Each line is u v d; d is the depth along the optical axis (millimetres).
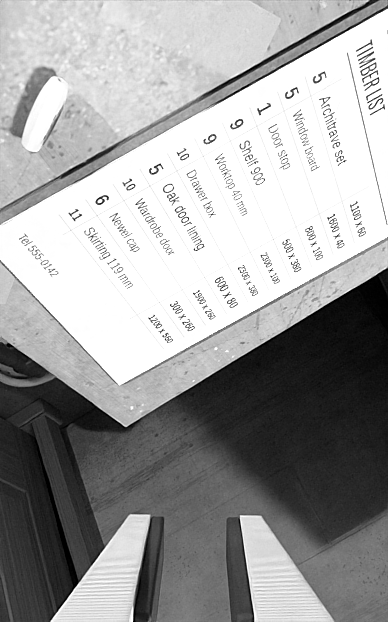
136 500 2100
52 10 402
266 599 87
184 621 1894
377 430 1927
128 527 112
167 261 565
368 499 1857
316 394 2037
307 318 2155
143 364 644
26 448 2111
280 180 548
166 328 621
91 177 484
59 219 499
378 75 510
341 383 2024
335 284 672
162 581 1964
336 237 618
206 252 574
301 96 499
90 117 457
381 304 2001
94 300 566
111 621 81
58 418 2195
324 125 525
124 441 2203
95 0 406
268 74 478
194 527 1998
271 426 2045
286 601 87
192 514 2017
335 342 2086
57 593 1843
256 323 671
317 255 626
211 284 602
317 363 2078
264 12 449
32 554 1840
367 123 539
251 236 579
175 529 2016
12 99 430
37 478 2073
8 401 2125
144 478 2122
